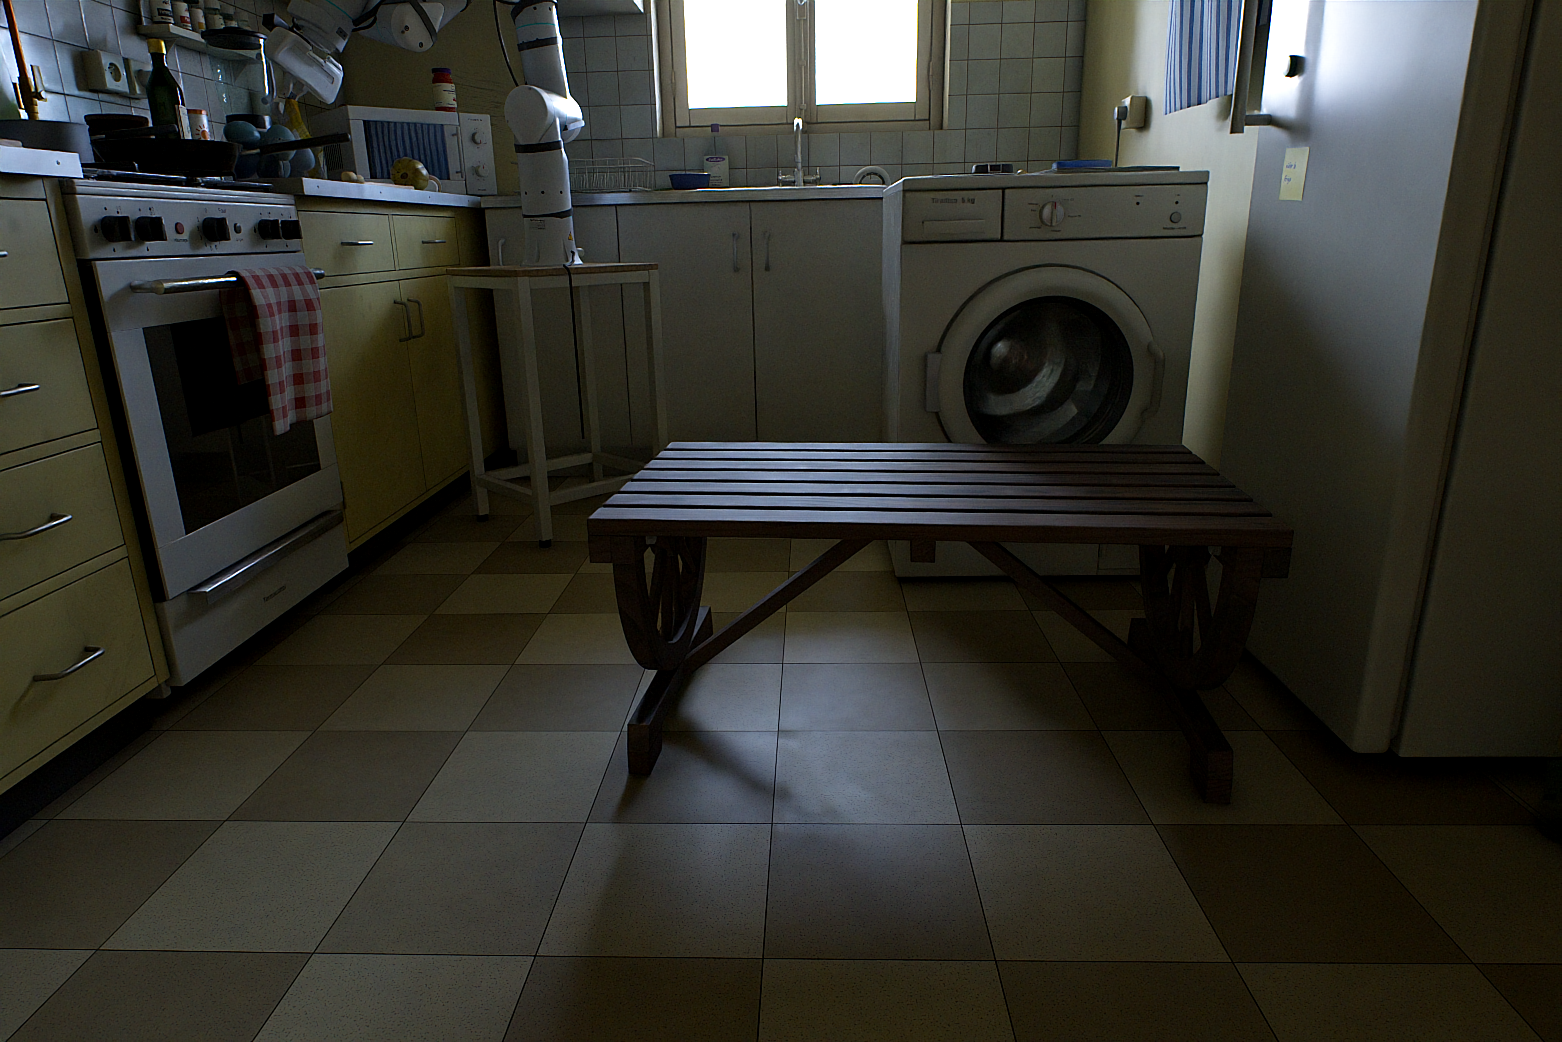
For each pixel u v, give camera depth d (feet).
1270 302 5.118
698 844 4.068
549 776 4.611
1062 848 3.983
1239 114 5.074
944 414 6.507
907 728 4.976
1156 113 8.329
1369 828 4.060
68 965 3.454
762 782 4.518
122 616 4.731
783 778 4.547
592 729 5.043
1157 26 8.277
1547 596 4.110
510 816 4.297
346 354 7.045
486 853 4.041
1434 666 4.225
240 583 5.466
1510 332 3.795
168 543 4.975
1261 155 5.199
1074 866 3.868
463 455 9.386
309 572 6.430
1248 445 5.397
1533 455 3.935
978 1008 3.173
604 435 10.065
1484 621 4.154
